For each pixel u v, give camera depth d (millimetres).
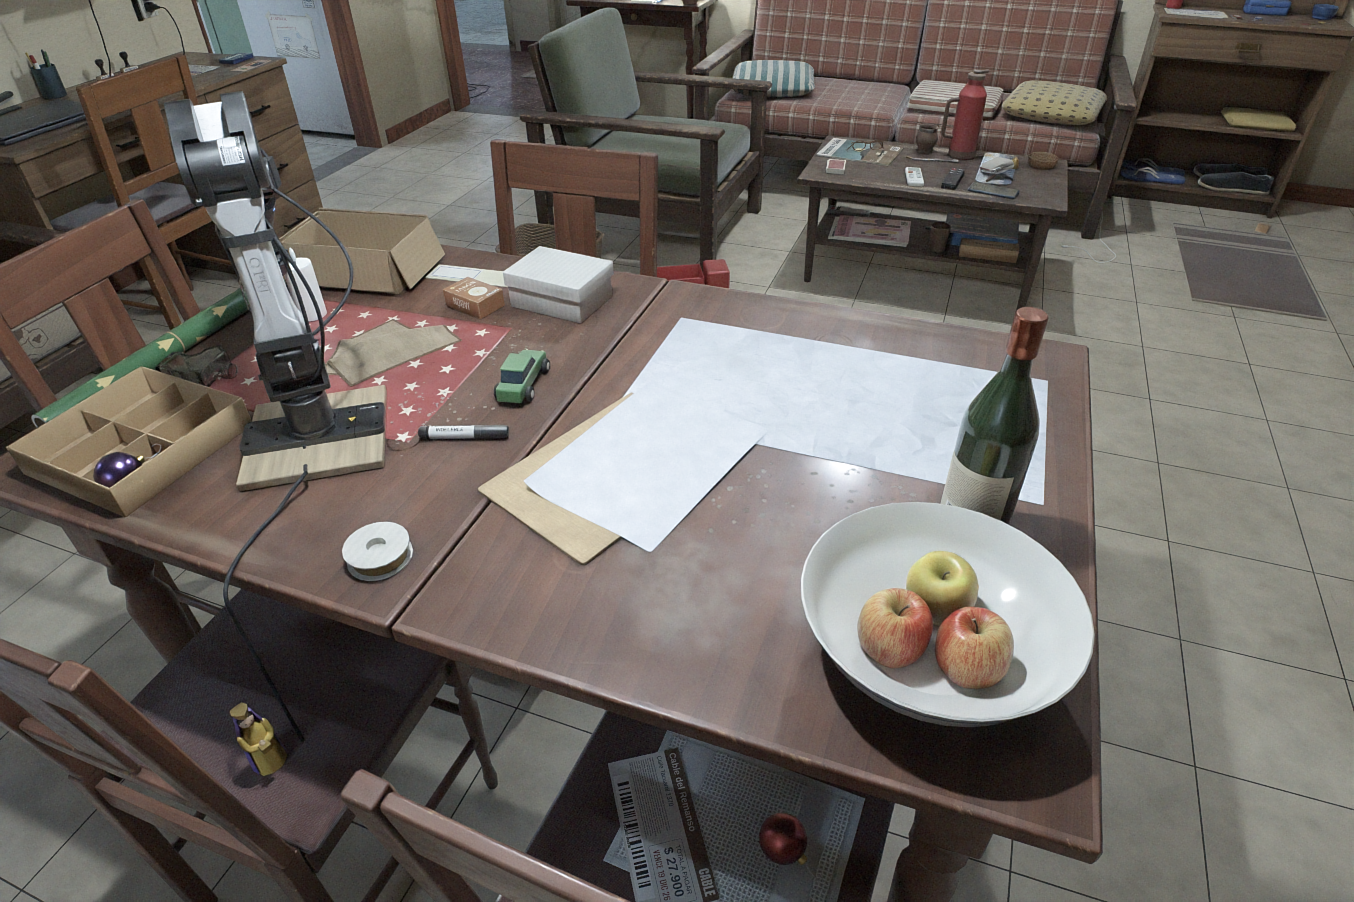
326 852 1092
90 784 1121
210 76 2926
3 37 2670
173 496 1102
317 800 1085
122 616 1925
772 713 823
